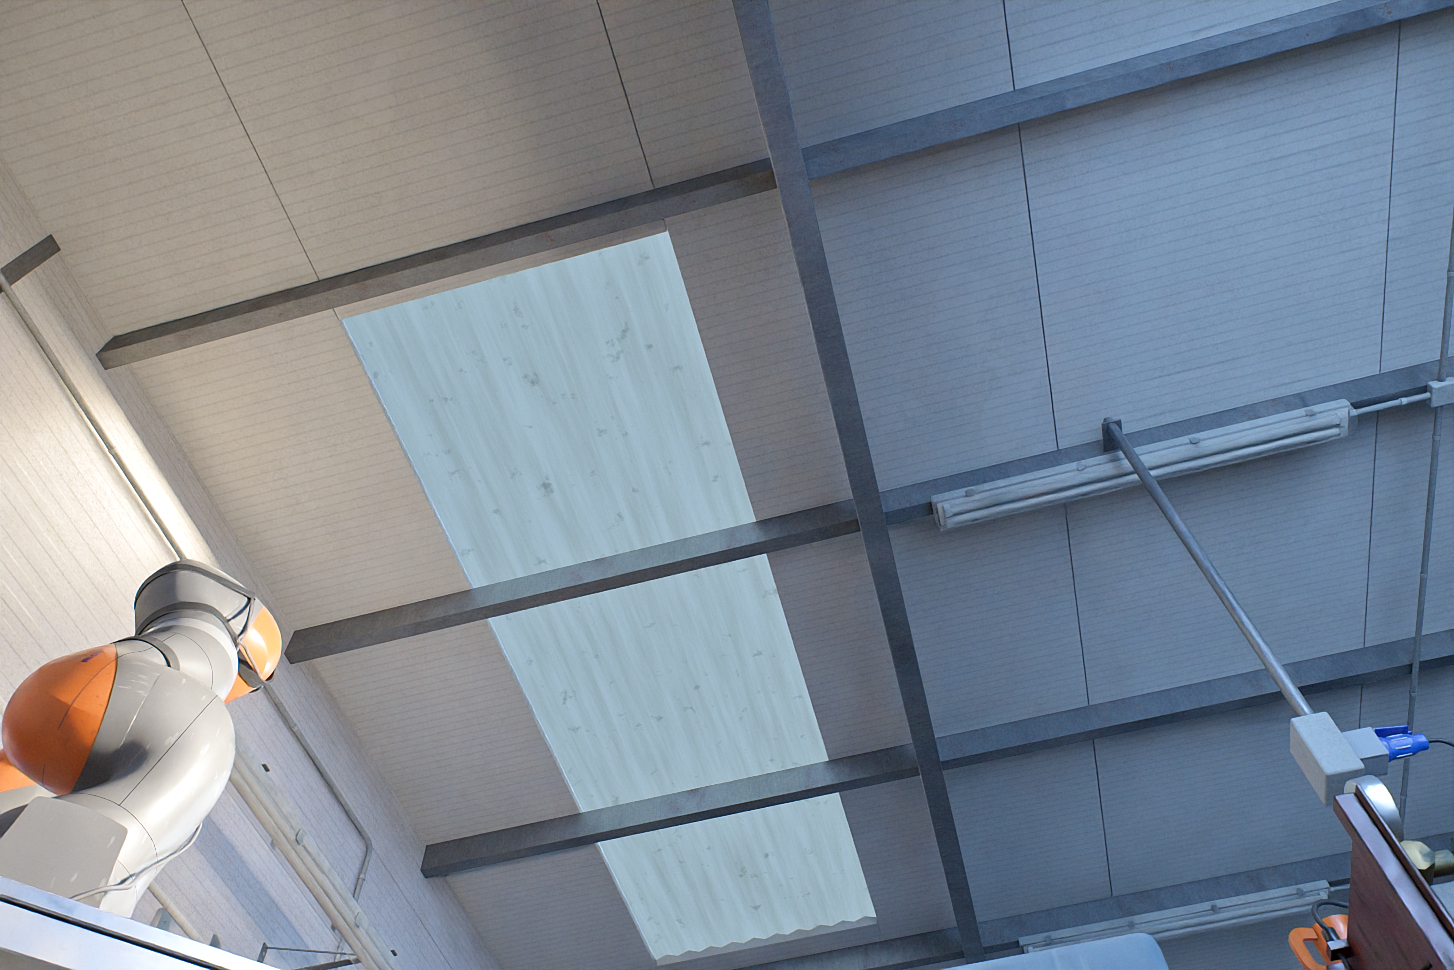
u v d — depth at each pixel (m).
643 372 3.373
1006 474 3.490
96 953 0.863
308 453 3.452
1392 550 3.786
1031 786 4.346
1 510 2.645
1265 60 2.914
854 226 3.119
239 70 2.848
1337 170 3.077
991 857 4.563
